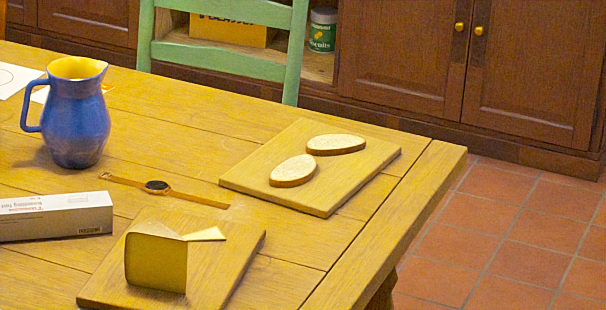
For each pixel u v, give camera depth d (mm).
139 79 2907
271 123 2763
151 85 2884
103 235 2350
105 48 4811
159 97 2836
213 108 2807
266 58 4721
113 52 4795
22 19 4877
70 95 2478
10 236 2307
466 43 4298
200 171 2571
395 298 3673
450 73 4354
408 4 4322
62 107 2486
